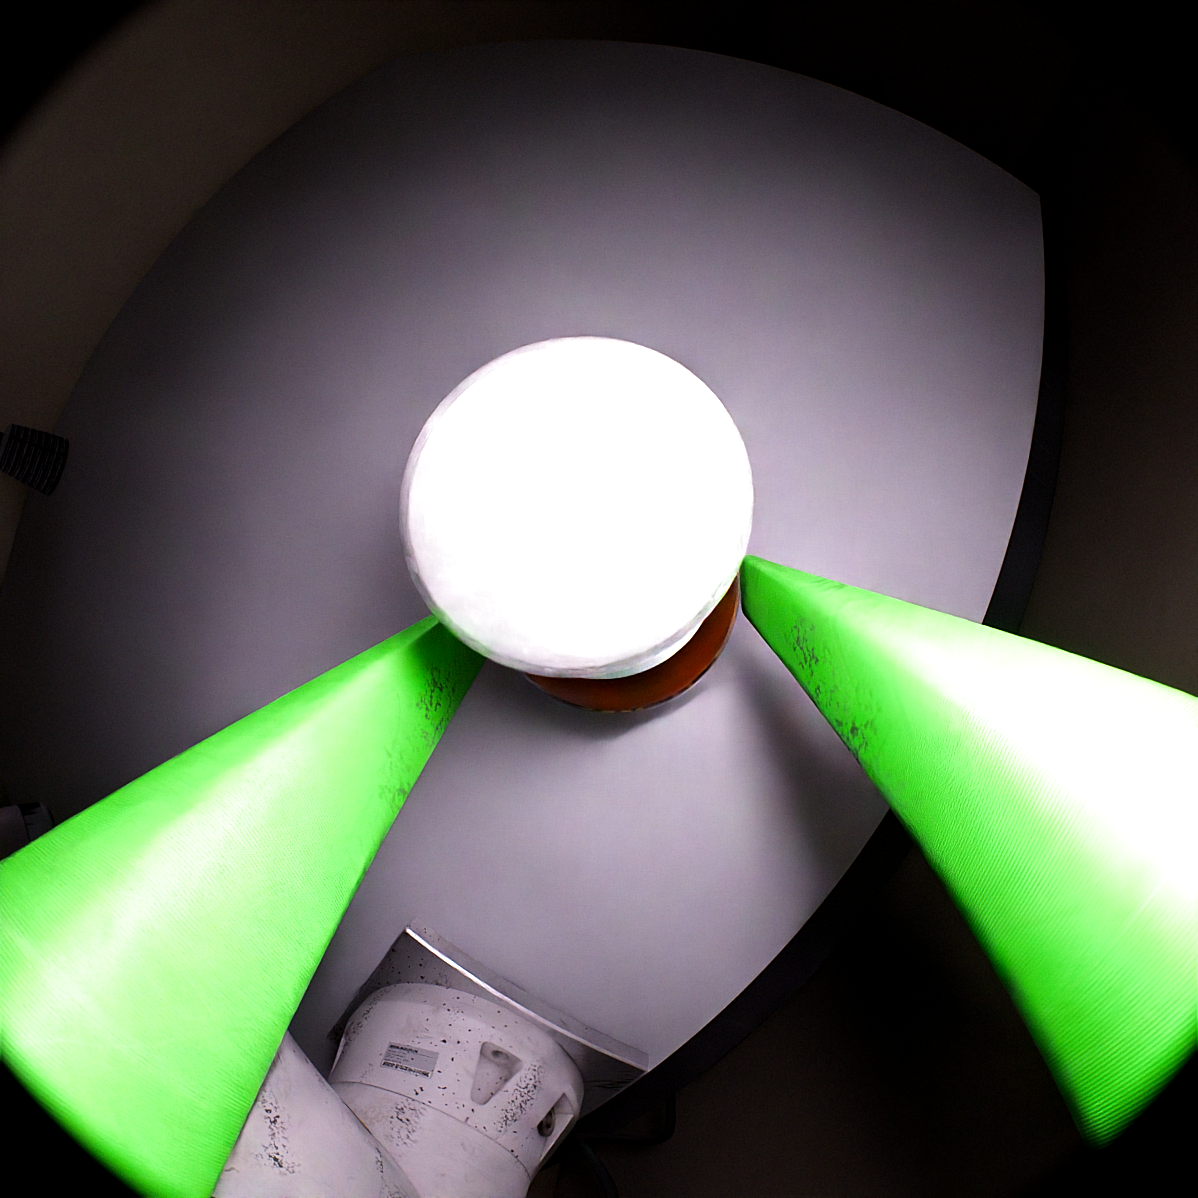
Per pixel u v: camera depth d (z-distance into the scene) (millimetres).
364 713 52
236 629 243
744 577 102
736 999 178
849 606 55
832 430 214
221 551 254
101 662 266
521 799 206
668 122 274
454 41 495
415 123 328
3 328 203
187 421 285
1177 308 209
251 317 294
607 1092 158
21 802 283
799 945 179
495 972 193
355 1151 56
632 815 199
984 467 199
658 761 202
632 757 203
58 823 259
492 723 214
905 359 215
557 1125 129
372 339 262
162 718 244
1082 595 406
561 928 194
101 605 275
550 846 201
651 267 243
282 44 266
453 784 211
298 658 233
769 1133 276
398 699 61
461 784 211
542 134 287
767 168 251
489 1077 134
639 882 193
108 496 297
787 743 195
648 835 197
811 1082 314
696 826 195
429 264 268
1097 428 445
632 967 186
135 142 215
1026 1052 132
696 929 186
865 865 182
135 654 258
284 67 313
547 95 306
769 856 188
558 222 260
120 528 283
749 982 176
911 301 220
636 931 189
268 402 268
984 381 206
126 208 292
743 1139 292
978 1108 121
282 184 349
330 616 233
